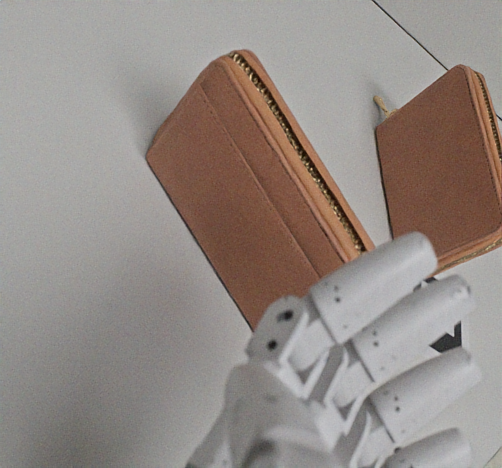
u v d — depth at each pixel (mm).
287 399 74
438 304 125
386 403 134
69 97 247
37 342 201
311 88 359
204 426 228
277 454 62
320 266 206
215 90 203
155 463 211
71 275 217
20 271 206
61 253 218
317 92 362
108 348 216
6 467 182
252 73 202
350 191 345
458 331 358
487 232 289
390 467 143
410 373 137
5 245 207
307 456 65
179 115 224
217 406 235
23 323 200
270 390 76
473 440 328
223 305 255
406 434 135
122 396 212
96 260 226
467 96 315
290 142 211
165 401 222
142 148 260
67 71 251
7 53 236
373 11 448
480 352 365
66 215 225
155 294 236
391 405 134
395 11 457
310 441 67
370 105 395
